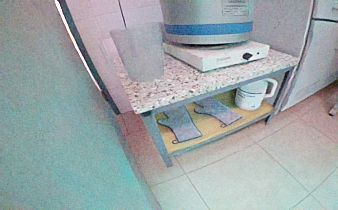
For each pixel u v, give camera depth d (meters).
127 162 0.522
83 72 0.595
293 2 0.396
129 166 0.511
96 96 0.655
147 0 0.645
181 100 0.416
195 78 0.436
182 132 0.641
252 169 0.615
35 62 0.188
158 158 0.749
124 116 1.064
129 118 1.040
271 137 0.741
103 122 0.519
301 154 0.612
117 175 0.315
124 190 0.289
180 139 0.614
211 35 0.405
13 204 0.056
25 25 0.175
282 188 0.502
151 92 0.404
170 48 0.573
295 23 0.448
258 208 0.457
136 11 0.670
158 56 0.564
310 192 0.444
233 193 0.538
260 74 0.453
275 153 0.656
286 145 0.678
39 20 0.245
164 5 0.406
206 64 0.424
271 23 0.549
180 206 0.526
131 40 0.619
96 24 0.647
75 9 0.557
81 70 0.568
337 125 0.688
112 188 0.237
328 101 0.875
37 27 0.227
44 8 0.297
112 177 0.276
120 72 0.551
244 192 0.531
